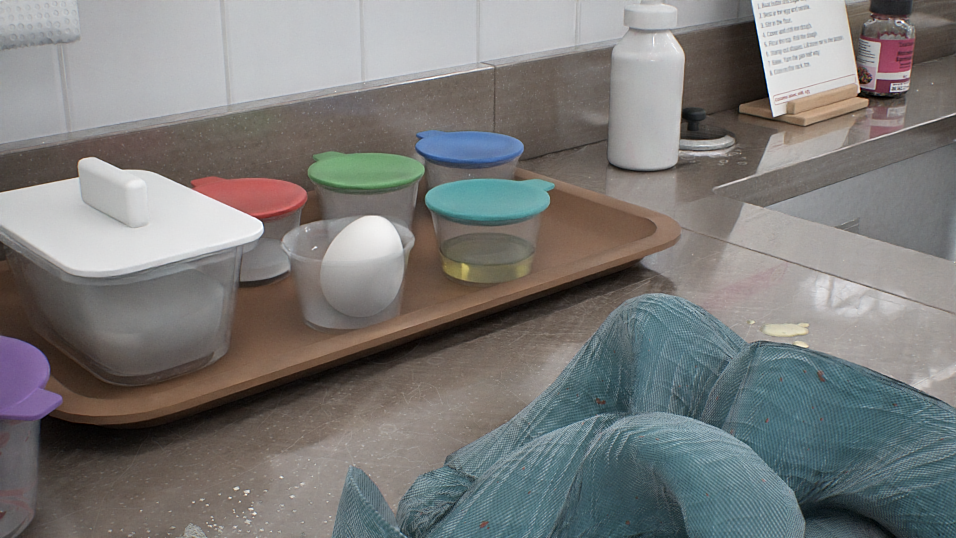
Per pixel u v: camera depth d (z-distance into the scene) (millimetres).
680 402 448
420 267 716
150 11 727
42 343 611
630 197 864
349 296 617
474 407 560
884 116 1097
